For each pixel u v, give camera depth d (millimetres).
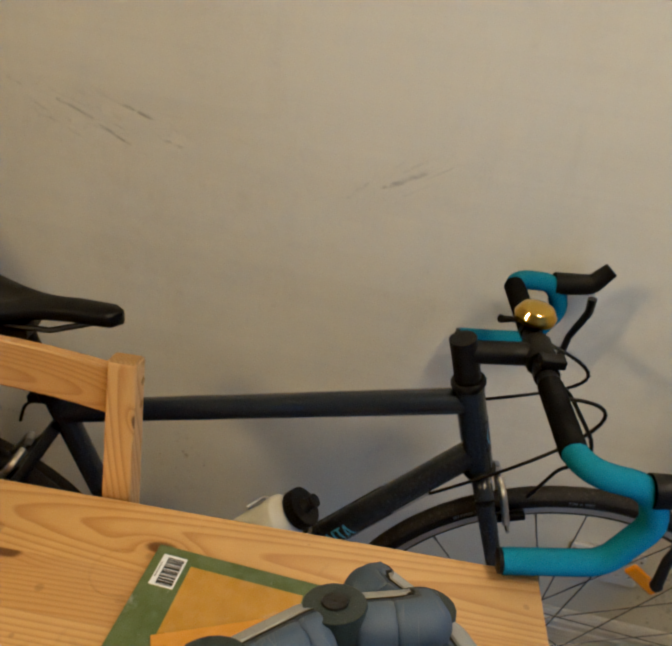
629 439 1168
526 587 692
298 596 642
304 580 665
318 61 957
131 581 638
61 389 718
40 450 881
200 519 715
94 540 674
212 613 615
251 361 1233
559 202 992
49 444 883
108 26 987
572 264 1034
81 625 593
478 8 889
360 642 133
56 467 1465
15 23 1010
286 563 680
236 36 961
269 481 1370
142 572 649
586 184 973
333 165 1026
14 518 685
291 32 945
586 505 923
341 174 1030
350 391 854
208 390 1284
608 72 898
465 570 701
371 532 1388
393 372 1188
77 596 617
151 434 1366
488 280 1072
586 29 878
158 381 1295
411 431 1243
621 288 1039
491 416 1195
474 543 1351
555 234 1017
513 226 1022
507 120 950
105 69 1018
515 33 895
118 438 708
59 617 597
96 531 684
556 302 990
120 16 977
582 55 893
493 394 1172
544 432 1192
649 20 860
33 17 1000
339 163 1023
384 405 838
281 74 975
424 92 952
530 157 969
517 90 929
